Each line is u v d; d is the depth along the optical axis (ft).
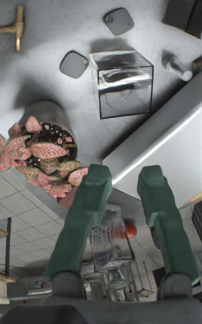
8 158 0.900
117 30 0.924
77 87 1.135
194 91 1.105
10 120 1.188
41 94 1.120
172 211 0.459
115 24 0.901
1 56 0.920
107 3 0.840
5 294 4.850
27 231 7.656
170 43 1.028
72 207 0.481
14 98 1.100
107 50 1.016
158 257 12.739
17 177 1.513
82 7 0.837
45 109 1.027
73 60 0.999
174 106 1.181
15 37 0.847
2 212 6.595
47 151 0.858
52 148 0.852
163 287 0.331
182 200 1.654
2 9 0.753
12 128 0.712
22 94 1.095
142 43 1.013
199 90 1.079
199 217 8.087
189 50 1.067
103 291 8.632
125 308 0.278
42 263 10.273
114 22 0.893
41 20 0.844
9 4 0.746
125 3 0.850
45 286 9.169
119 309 0.276
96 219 0.488
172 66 1.028
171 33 0.987
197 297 12.056
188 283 0.328
